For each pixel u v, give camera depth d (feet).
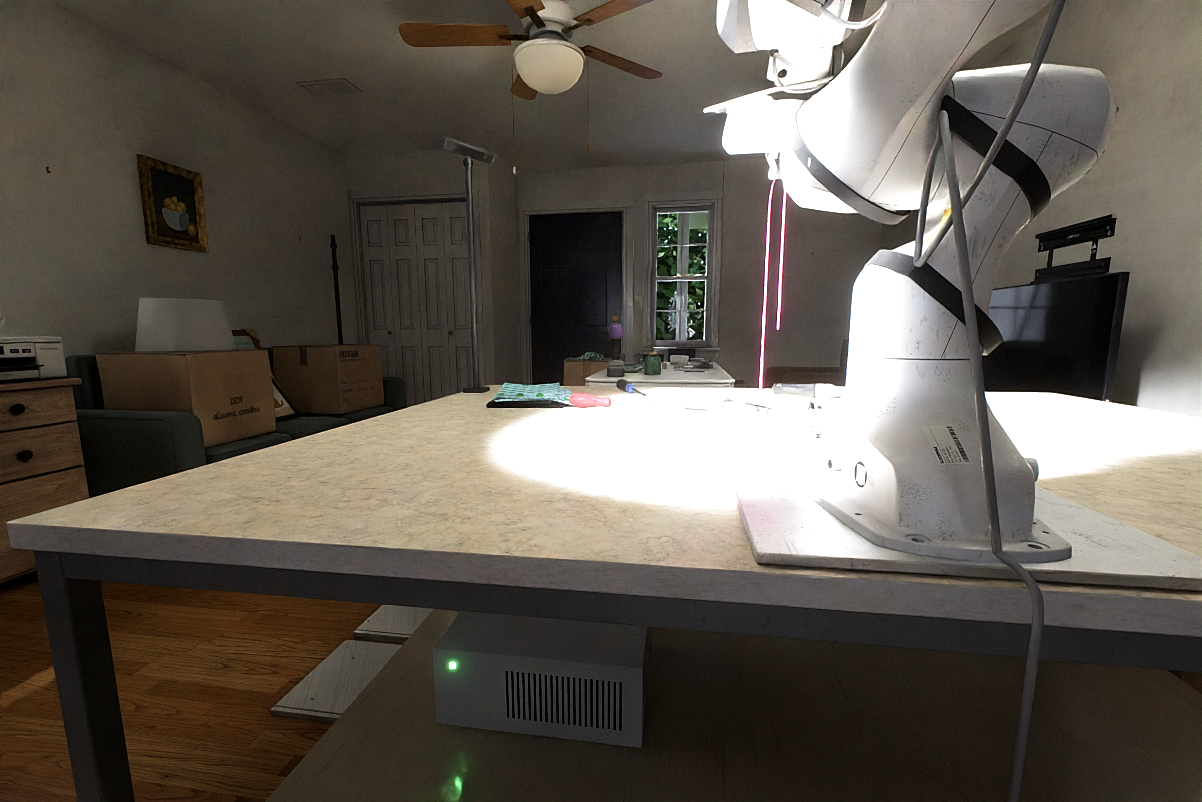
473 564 1.381
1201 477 2.060
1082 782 2.717
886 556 1.275
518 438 2.841
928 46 1.260
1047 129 1.352
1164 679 3.515
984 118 1.379
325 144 13.997
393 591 1.469
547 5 7.033
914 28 1.264
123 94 8.950
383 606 5.792
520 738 3.020
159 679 4.681
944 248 1.453
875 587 1.228
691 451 2.525
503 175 15.489
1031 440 2.755
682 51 9.386
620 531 1.522
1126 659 1.197
